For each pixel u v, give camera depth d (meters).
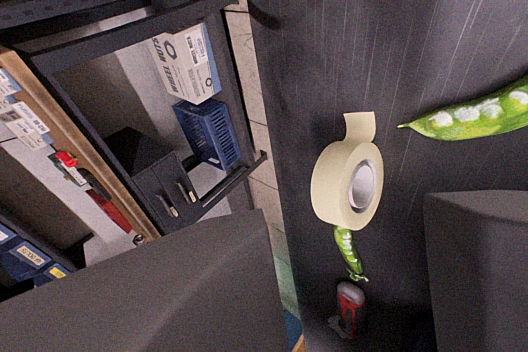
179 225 1.498
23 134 1.125
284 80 0.194
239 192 2.265
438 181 0.168
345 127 0.185
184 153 1.937
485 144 0.142
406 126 0.150
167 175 1.317
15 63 0.797
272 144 0.248
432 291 0.065
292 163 0.247
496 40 0.117
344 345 0.465
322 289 0.383
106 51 0.962
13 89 0.841
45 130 1.048
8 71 0.807
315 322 0.493
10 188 1.307
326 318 0.444
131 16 1.420
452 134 0.136
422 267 0.225
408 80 0.144
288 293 3.559
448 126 0.134
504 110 0.119
